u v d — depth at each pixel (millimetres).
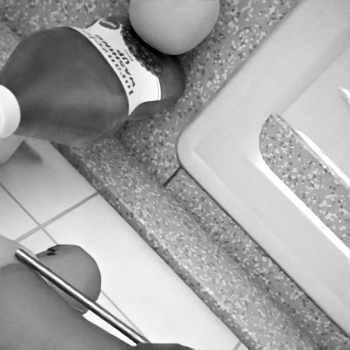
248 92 582
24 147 566
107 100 489
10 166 541
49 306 157
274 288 621
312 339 621
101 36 533
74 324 155
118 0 605
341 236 588
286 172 591
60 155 588
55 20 632
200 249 606
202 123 602
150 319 525
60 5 626
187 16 521
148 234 582
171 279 571
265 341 577
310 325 618
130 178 611
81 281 242
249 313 589
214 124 600
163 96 562
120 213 586
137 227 584
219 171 609
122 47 542
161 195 623
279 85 572
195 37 538
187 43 540
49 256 241
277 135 585
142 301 533
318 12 546
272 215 602
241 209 609
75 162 590
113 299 515
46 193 546
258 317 593
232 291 594
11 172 537
